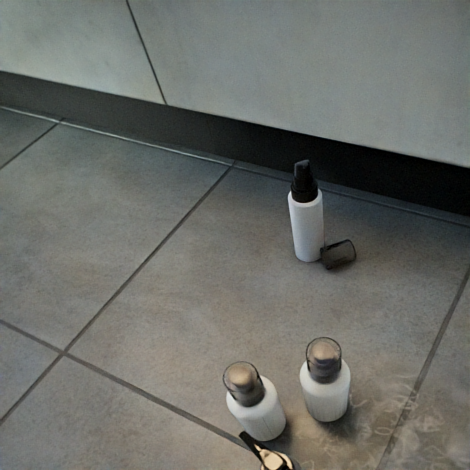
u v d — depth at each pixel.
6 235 0.642
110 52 0.518
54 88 0.740
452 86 0.365
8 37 0.583
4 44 0.600
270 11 0.384
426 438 0.411
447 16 0.324
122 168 0.697
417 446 0.408
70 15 0.498
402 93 0.391
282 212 0.600
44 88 0.753
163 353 0.498
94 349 0.512
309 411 0.421
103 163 0.710
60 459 0.443
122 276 0.570
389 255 0.536
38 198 0.681
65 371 0.500
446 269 0.515
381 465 0.404
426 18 0.331
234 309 0.519
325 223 0.579
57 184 0.694
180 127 0.671
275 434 0.414
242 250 0.570
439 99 0.379
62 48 0.552
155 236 0.603
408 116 0.407
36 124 0.801
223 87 0.482
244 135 0.620
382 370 0.454
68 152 0.740
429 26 0.335
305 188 0.445
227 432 0.437
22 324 0.545
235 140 0.638
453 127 0.395
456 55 0.343
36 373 0.503
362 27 0.359
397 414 0.427
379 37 0.359
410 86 0.382
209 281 0.548
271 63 0.428
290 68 0.423
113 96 0.684
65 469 0.436
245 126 0.604
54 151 0.746
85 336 0.524
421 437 0.412
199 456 0.427
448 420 0.418
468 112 0.377
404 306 0.494
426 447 0.407
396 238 0.550
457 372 0.443
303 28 0.383
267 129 0.590
